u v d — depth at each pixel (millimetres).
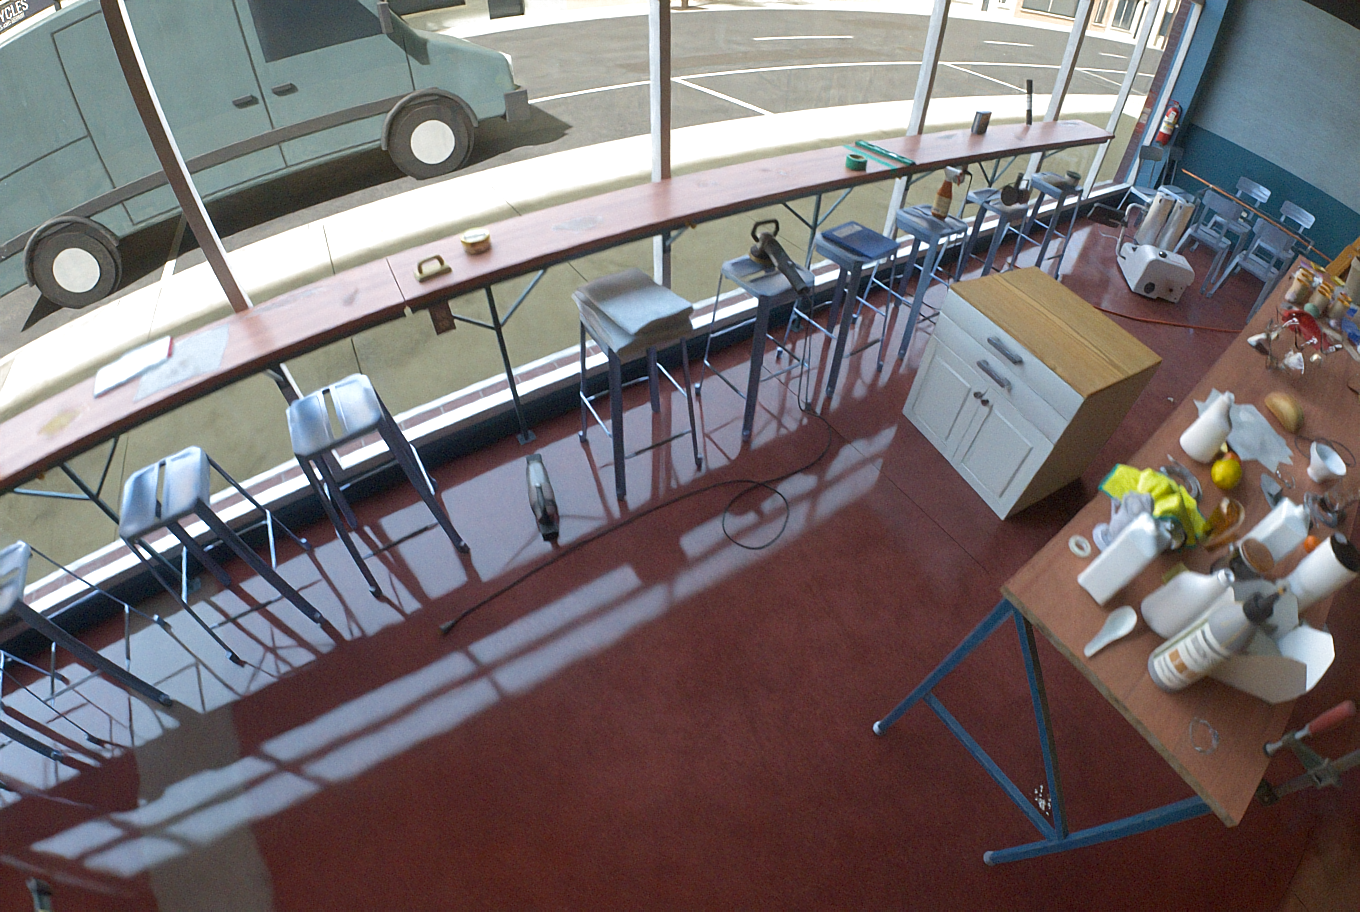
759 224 2271
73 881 1176
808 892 1459
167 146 1210
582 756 1738
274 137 3957
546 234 1905
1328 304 1971
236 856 1392
